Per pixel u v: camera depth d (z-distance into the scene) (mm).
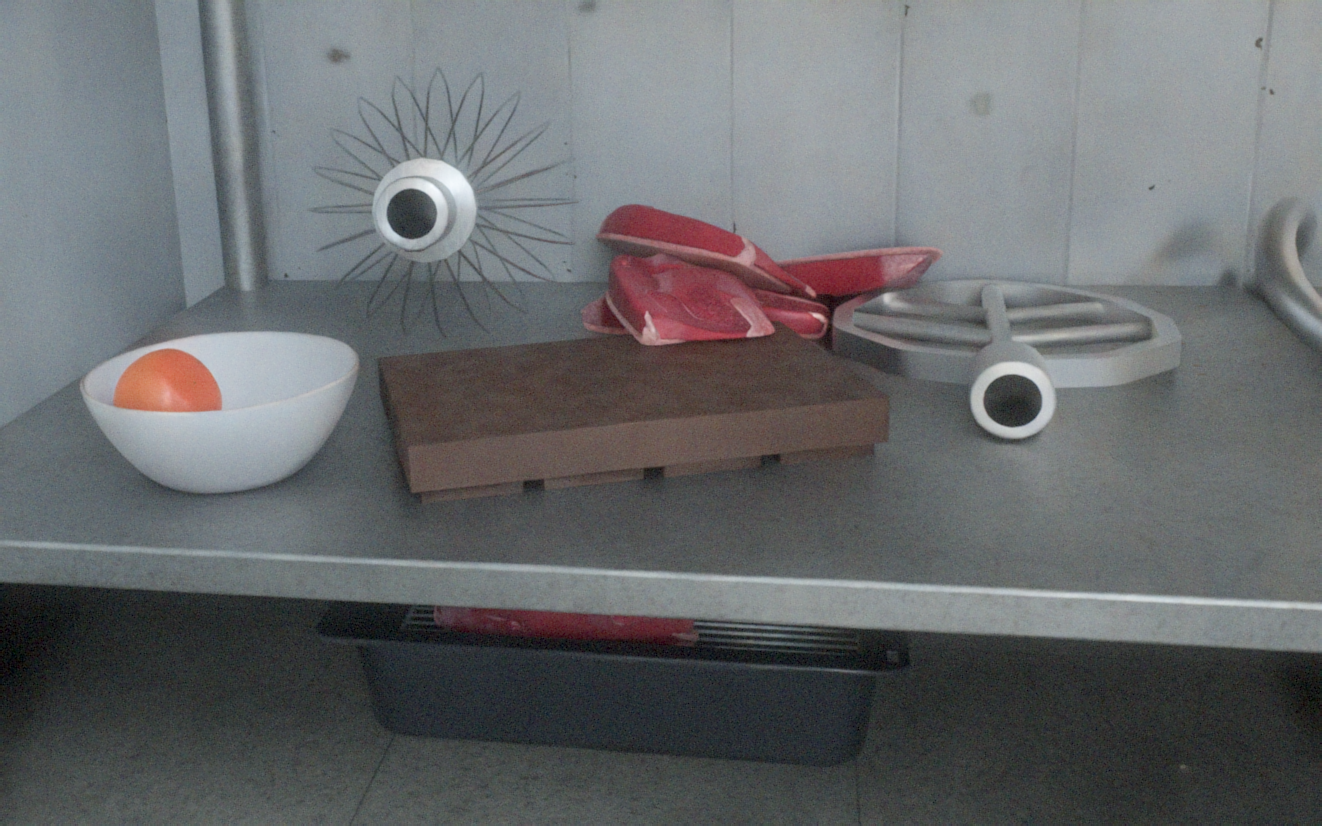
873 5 1179
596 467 784
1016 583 655
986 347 868
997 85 1177
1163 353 906
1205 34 1135
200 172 1337
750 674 884
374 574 713
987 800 868
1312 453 793
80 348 1174
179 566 734
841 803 872
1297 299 938
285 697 1022
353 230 1323
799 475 794
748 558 693
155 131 1306
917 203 1215
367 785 912
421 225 956
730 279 989
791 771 907
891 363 922
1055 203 1192
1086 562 673
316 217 1326
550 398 828
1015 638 1060
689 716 904
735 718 898
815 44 1196
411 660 930
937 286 1108
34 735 985
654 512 752
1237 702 962
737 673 885
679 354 901
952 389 925
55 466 858
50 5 1120
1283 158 1148
